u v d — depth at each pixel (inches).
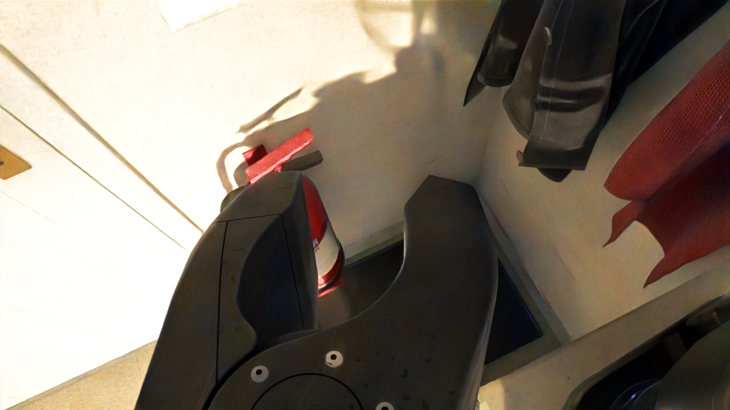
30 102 23.36
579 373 21.43
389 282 60.10
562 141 25.58
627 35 21.83
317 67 30.77
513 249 56.90
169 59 25.48
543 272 52.06
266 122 33.18
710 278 22.40
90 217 33.81
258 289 5.82
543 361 21.77
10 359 47.18
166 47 24.78
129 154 30.13
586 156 26.74
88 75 24.19
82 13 21.41
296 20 26.90
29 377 52.35
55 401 58.57
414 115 40.50
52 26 21.31
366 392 4.15
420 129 42.88
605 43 20.47
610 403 19.45
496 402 21.32
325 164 41.06
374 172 46.03
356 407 4.06
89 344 51.72
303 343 4.54
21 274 36.23
